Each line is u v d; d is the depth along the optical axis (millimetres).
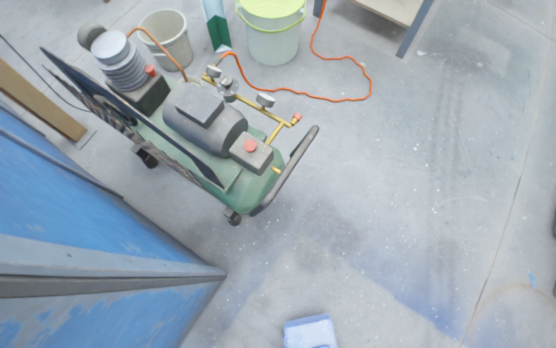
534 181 1434
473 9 1867
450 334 1185
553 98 1629
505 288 1249
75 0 1845
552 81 1676
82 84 834
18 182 443
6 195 355
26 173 531
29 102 1109
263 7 1317
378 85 1612
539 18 1886
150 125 709
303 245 1311
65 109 1536
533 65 1714
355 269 1279
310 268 1278
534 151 1495
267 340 1176
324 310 1220
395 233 1335
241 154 802
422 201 1388
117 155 1445
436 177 1431
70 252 314
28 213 359
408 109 1563
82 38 758
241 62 1649
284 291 1244
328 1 1836
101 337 416
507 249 1311
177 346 1056
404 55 1658
